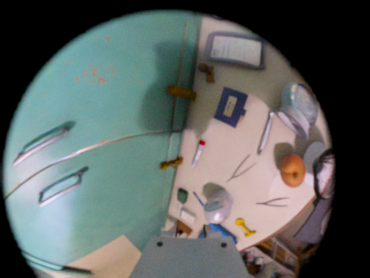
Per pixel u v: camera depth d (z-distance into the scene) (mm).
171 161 384
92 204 221
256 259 602
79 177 150
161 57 124
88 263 351
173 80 192
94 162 180
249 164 226
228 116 207
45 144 62
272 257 462
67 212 160
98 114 134
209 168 336
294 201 124
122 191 289
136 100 172
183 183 466
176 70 173
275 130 134
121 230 394
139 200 380
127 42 57
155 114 229
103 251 422
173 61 147
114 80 111
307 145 65
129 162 256
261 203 221
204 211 300
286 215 148
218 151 287
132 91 152
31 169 59
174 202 588
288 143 115
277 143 142
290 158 100
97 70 75
